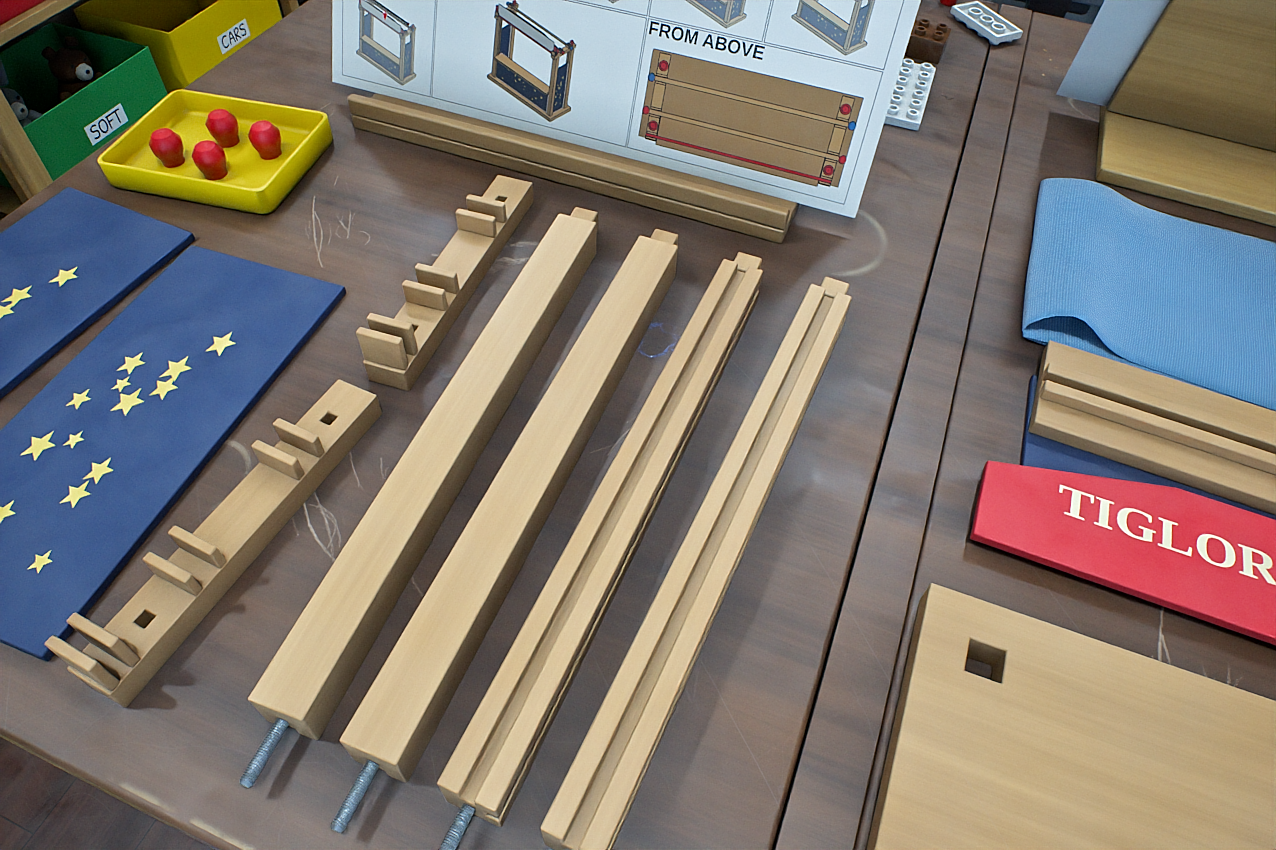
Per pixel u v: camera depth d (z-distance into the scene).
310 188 0.598
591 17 0.578
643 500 0.412
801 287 0.551
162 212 0.576
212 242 0.558
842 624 0.403
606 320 0.488
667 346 0.513
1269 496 0.439
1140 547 0.422
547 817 0.320
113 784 0.345
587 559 0.398
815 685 0.384
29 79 1.784
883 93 0.539
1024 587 0.419
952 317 0.538
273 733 0.346
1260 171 0.637
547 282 0.507
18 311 0.504
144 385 0.472
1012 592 0.417
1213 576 0.412
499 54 0.611
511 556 0.394
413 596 0.404
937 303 0.546
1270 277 0.568
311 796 0.346
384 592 0.384
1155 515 0.434
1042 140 0.671
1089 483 0.445
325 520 0.429
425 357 0.492
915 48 0.739
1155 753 0.351
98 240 0.547
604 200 0.600
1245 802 0.339
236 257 0.541
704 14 0.554
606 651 0.391
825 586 0.416
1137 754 0.350
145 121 0.610
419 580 0.410
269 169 0.604
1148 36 0.612
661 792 0.352
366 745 0.335
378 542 0.392
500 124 0.634
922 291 0.553
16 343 0.488
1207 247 0.588
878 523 0.439
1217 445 0.450
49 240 0.546
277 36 0.731
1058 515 0.432
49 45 1.801
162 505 0.423
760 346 0.516
